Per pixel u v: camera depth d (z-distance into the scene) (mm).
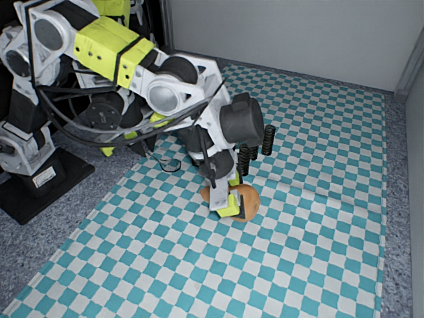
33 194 586
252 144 422
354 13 817
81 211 581
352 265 495
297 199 597
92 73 474
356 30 842
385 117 805
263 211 578
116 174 654
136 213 576
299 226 552
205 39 1055
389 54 844
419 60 797
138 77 370
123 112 548
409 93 837
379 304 449
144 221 563
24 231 548
